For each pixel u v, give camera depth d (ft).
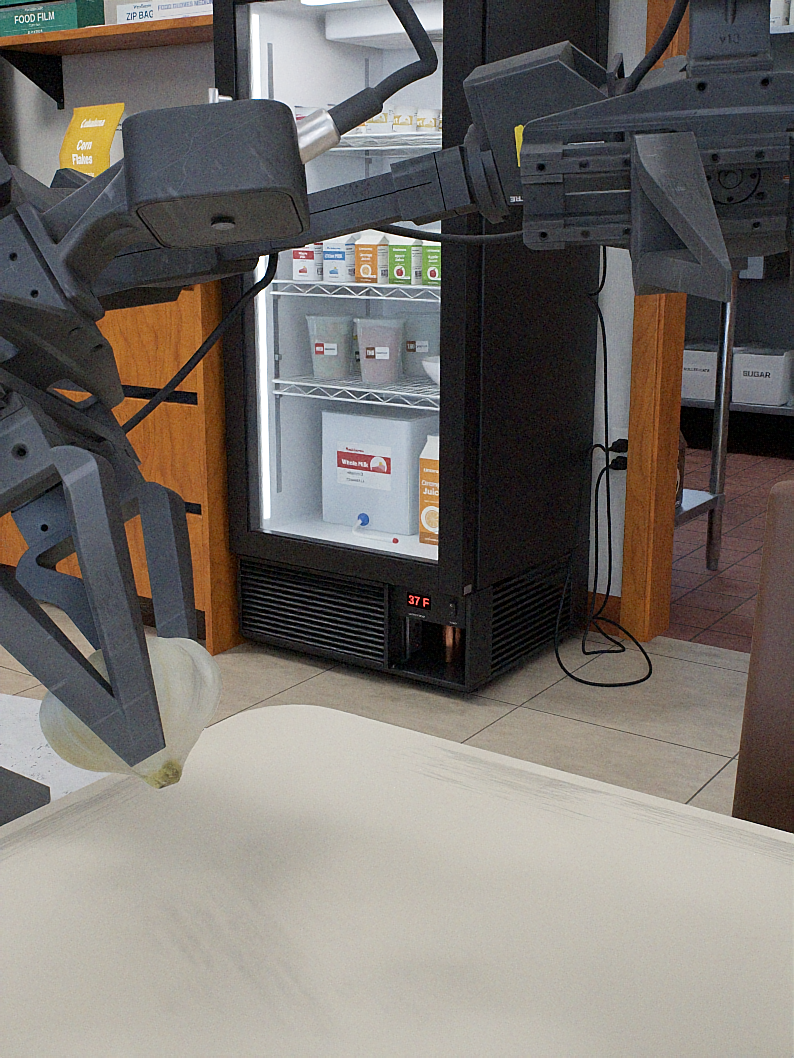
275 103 1.131
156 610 1.266
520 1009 1.397
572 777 1.964
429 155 1.904
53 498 1.292
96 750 1.106
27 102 12.764
